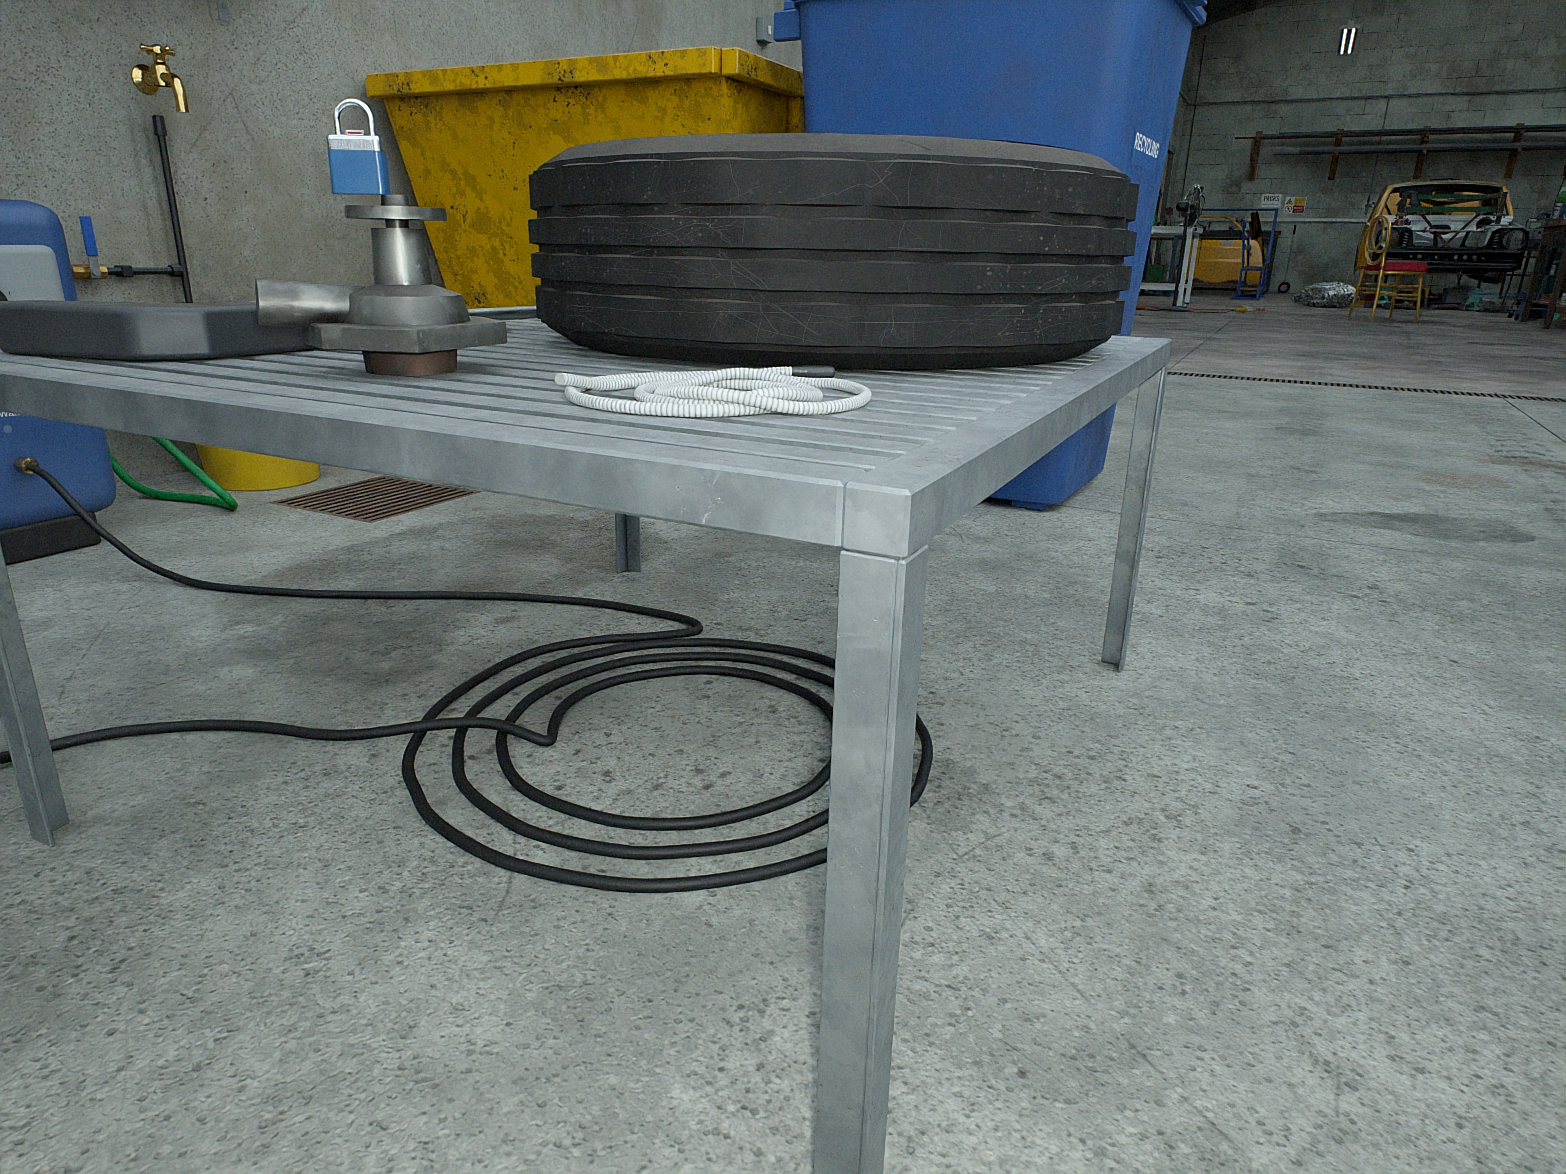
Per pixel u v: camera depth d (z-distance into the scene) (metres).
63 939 0.746
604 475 0.461
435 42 2.650
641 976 0.720
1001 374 0.797
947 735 1.090
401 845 0.870
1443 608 1.524
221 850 0.858
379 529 1.821
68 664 1.222
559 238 0.811
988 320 0.738
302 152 2.359
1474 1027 0.689
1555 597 1.585
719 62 2.012
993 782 0.995
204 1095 0.613
